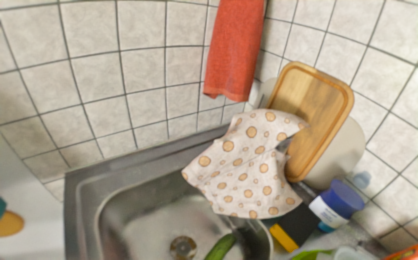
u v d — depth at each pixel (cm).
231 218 42.7
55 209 35.9
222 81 40.6
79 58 24.2
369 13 22.2
